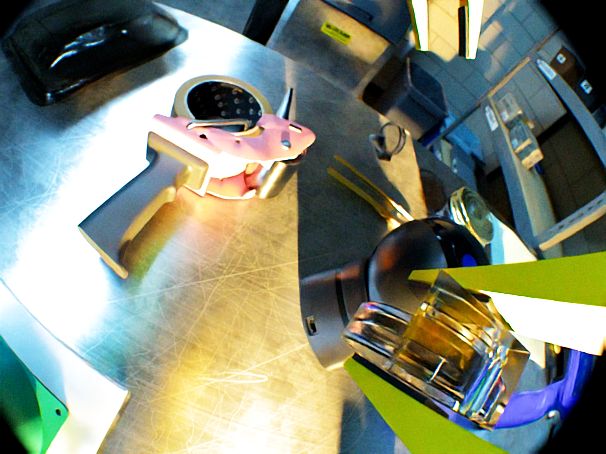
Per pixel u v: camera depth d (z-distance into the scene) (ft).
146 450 0.551
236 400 0.712
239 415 0.695
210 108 1.041
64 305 0.625
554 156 3.530
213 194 0.941
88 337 0.623
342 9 3.686
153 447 0.563
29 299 0.579
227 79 0.958
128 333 0.676
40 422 0.409
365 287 0.701
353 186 1.192
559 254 2.565
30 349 0.499
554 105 3.677
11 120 0.720
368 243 1.132
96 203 0.777
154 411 0.613
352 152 1.329
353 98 1.556
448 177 1.641
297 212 1.057
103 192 0.800
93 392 0.535
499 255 1.571
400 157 1.486
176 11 1.345
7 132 0.700
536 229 2.344
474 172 4.833
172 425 0.614
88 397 0.523
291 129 0.934
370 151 1.391
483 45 5.242
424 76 5.424
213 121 0.795
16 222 0.632
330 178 1.196
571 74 2.230
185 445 0.600
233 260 0.888
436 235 0.608
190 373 0.699
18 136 0.719
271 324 0.849
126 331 0.676
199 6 4.374
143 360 0.663
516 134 3.065
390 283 0.620
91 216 0.619
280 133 0.904
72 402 0.497
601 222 2.306
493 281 0.194
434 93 5.467
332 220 1.106
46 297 0.607
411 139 1.630
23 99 0.770
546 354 1.476
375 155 1.395
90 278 0.689
